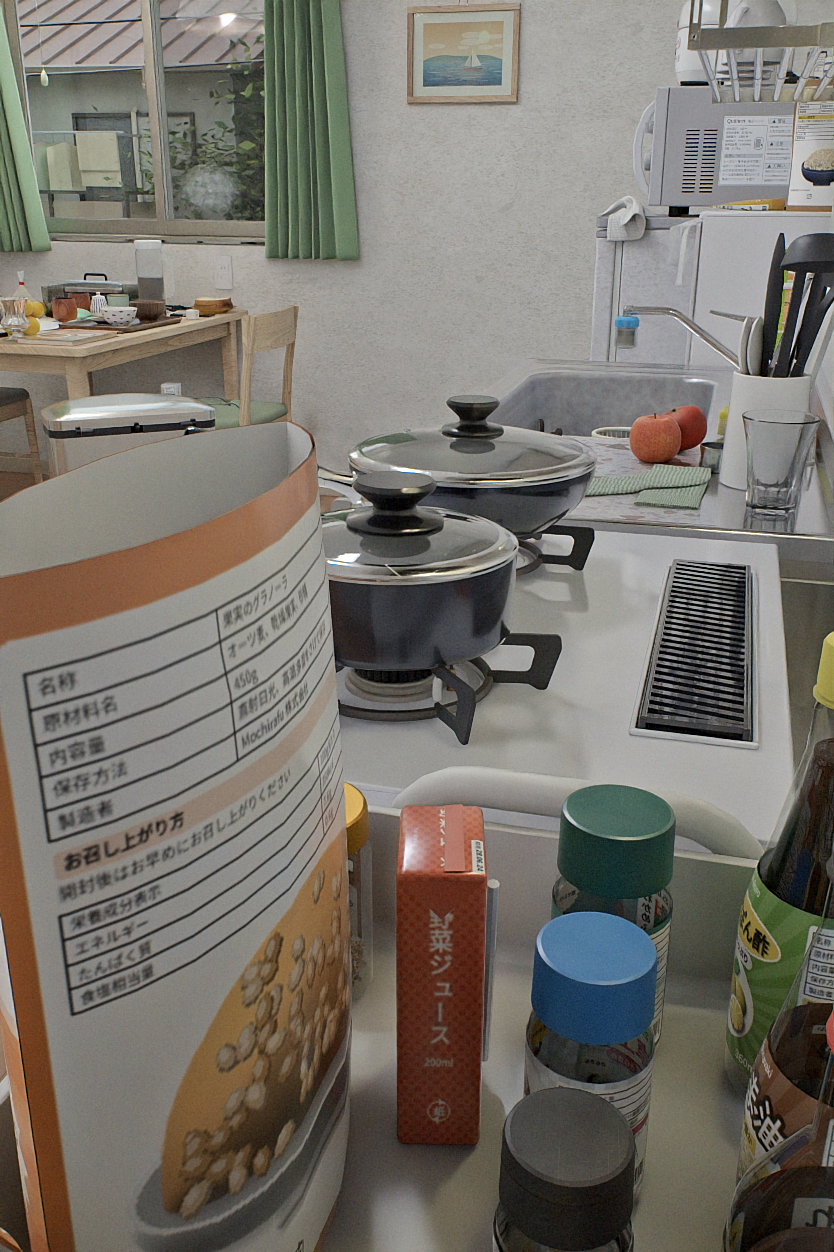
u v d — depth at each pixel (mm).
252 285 4288
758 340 1291
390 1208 412
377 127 3980
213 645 274
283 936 317
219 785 282
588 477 963
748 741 696
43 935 257
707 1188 421
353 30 3895
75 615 240
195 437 364
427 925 403
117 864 262
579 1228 313
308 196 4078
